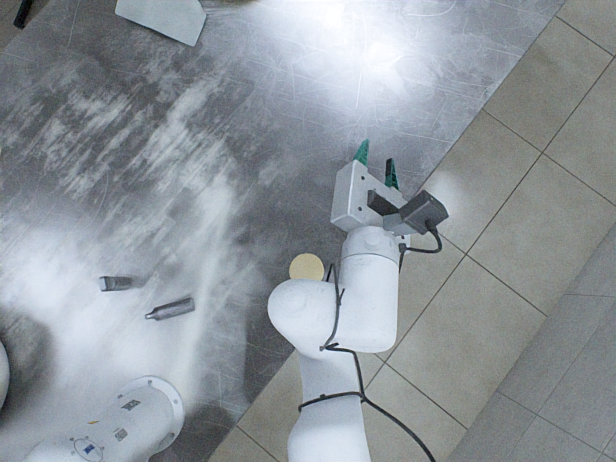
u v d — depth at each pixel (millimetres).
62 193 772
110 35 812
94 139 785
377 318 474
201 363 733
